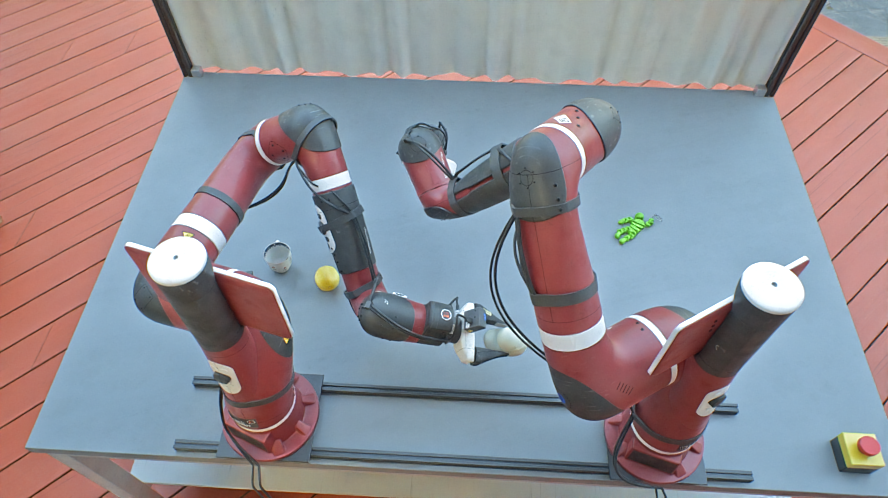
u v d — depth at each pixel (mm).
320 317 1564
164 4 1863
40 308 2407
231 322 1021
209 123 1952
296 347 1518
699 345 987
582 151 925
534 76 2058
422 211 1752
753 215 1738
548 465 1337
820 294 1594
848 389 1450
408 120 1955
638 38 1916
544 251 942
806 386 1455
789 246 1678
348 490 1793
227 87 2046
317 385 1434
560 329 990
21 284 2468
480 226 1721
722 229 1711
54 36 3346
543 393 1449
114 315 1570
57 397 1449
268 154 1370
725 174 1823
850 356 1497
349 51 1995
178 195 1789
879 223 2615
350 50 1993
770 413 1419
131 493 1742
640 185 1801
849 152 2842
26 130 2949
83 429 1406
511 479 1369
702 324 900
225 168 1331
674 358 972
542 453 1371
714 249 1674
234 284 942
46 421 1417
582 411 1061
